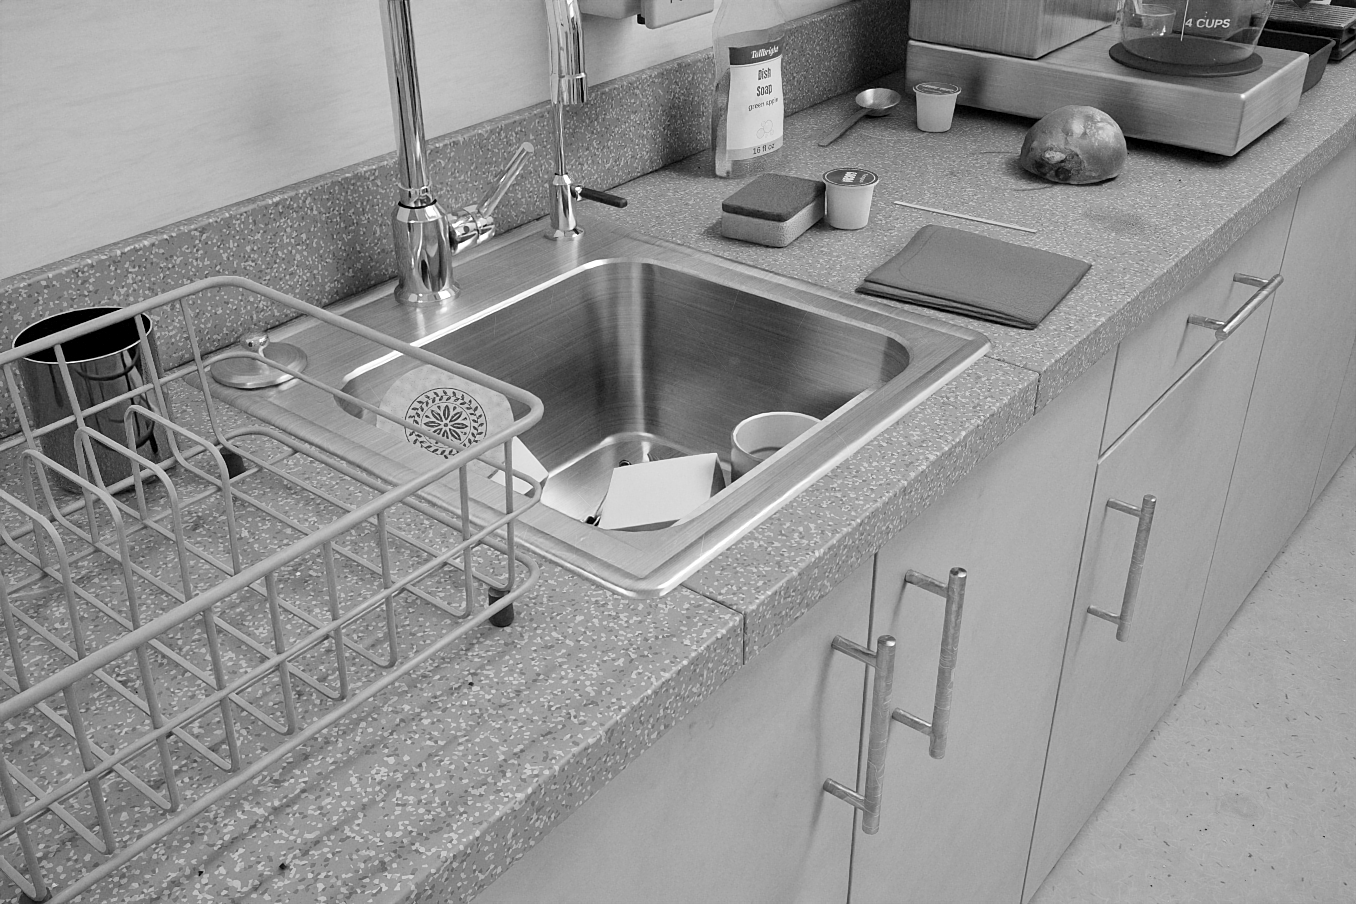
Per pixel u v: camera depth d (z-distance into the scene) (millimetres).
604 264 1145
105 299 917
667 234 1200
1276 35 1625
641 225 1220
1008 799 1337
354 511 583
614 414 1205
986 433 917
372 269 1096
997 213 1239
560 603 731
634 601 732
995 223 1213
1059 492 1156
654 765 741
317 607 730
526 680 676
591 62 1251
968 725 1160
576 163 1251
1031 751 1349
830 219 1210
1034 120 1487
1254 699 1996
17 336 809
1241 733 1933
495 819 597
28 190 869
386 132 1086
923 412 913
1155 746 1911
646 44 1304
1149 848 1748
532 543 775
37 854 579
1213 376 1452
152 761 628
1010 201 1266
